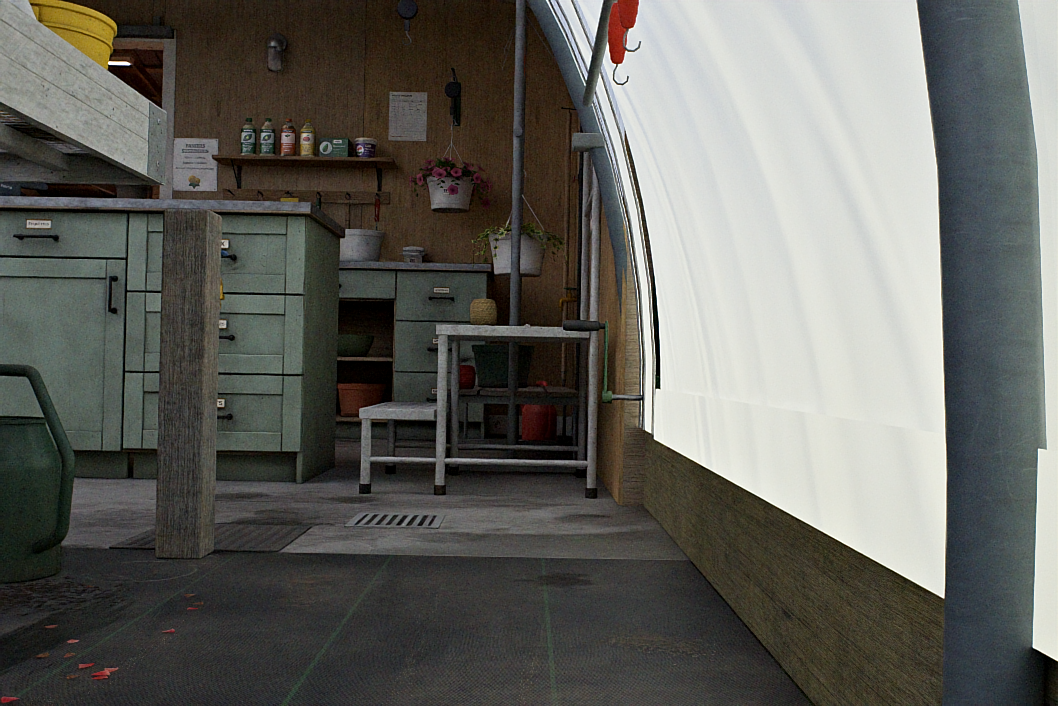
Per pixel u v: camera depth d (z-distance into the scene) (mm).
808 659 1195
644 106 2288
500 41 5890
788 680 1265
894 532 876
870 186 999
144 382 3218
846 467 1012
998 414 634
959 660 647
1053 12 641
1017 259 634
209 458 2003
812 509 1126
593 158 2903
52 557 1776
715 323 1856
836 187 1103
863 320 1044
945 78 649
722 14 1475
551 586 1787
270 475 3286
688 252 2090
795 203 1269
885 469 903
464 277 5224
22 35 1423
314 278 3365
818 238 1186
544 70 5889
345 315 5826
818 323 1205
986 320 636
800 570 1238
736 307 1666
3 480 1712
